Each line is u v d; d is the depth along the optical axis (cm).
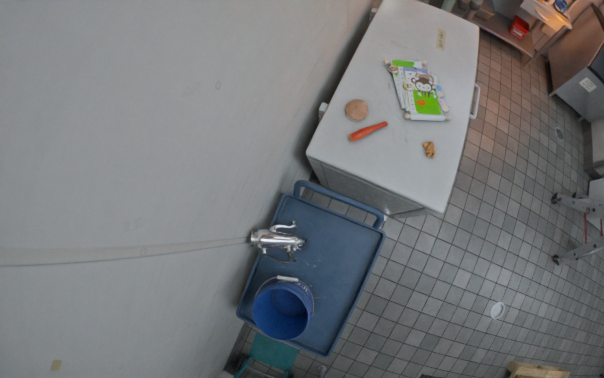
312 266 102.2
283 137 90.7
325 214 105.4
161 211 42.1
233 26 37.9
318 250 103.1
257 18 42.7
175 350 64.3
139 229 37.1
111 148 25.8
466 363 137.7
